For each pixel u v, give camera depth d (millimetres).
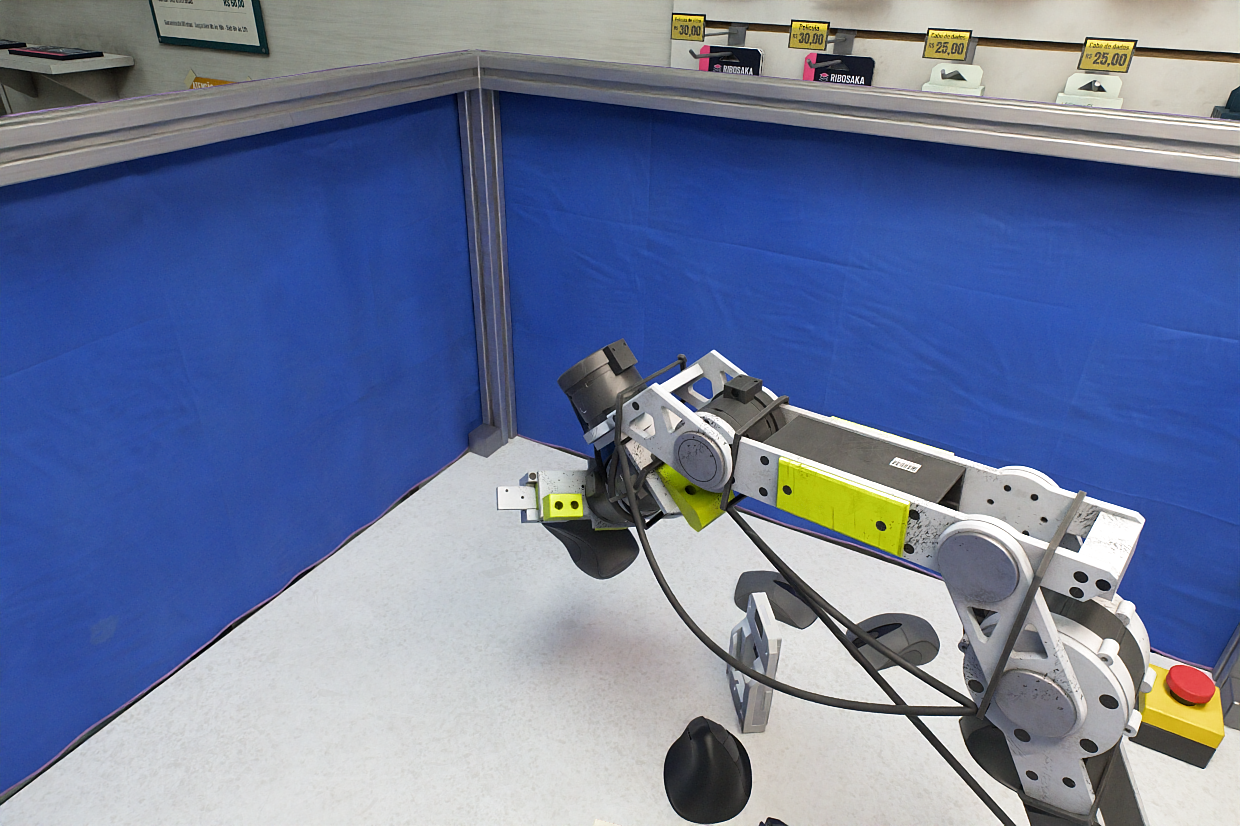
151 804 747
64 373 697
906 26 1000
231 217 800
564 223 1094
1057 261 810
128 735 811
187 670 884
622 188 1024
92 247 694
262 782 768
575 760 795
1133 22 891
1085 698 420
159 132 681
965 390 916
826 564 1055
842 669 902
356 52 1453
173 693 857
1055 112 718
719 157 940
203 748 799
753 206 947
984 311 867
